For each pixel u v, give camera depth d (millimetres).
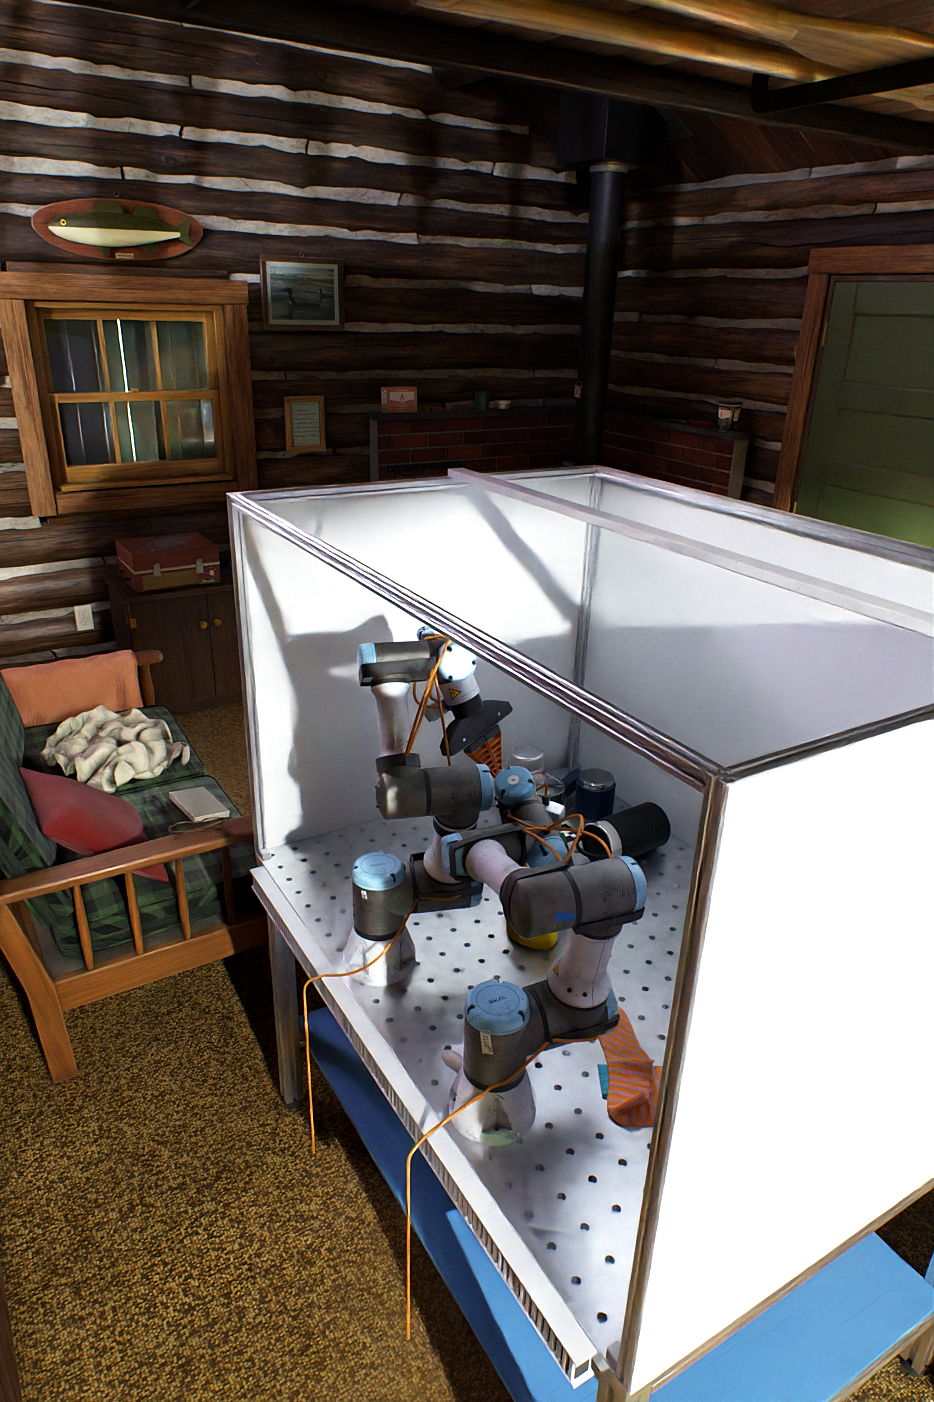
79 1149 2075
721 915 741
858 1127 1054
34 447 3809
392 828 2042
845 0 1495
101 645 4319
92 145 3575
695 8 869
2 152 3446
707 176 4196
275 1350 1692
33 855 2077
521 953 1663
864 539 1474
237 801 3515
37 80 3409
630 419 4719
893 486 3680
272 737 1857
